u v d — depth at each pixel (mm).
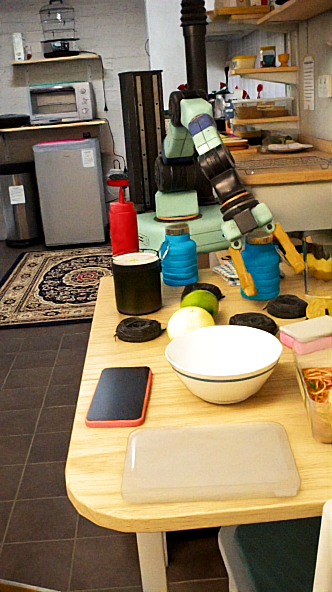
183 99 1129
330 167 1780
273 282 1074
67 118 4611
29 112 4599
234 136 2948
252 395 752
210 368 805
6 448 2037
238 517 553
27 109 4900
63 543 1570
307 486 573
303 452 627
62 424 2168
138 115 1422
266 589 798
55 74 4821
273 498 560
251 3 2396
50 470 1897
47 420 2202
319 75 2208
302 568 829
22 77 4815
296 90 2517
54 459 1955
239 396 715
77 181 4588
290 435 660
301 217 1804
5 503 1748
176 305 1091
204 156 1018
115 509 562
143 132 1436
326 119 2179
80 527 1628
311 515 556
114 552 1526
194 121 1070
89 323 3133
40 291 3701
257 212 998
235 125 2893
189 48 1418
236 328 814
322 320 898
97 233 4736
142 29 4739
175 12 4153
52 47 4525
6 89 4840
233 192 1002
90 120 4882
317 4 1867
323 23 2096
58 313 3291
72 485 602
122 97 1434
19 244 4852
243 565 854
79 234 4724
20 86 4838
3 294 3697
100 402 744
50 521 1659
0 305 3497
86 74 4834
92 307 3347
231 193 1003
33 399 2368
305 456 620
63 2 4642
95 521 569
